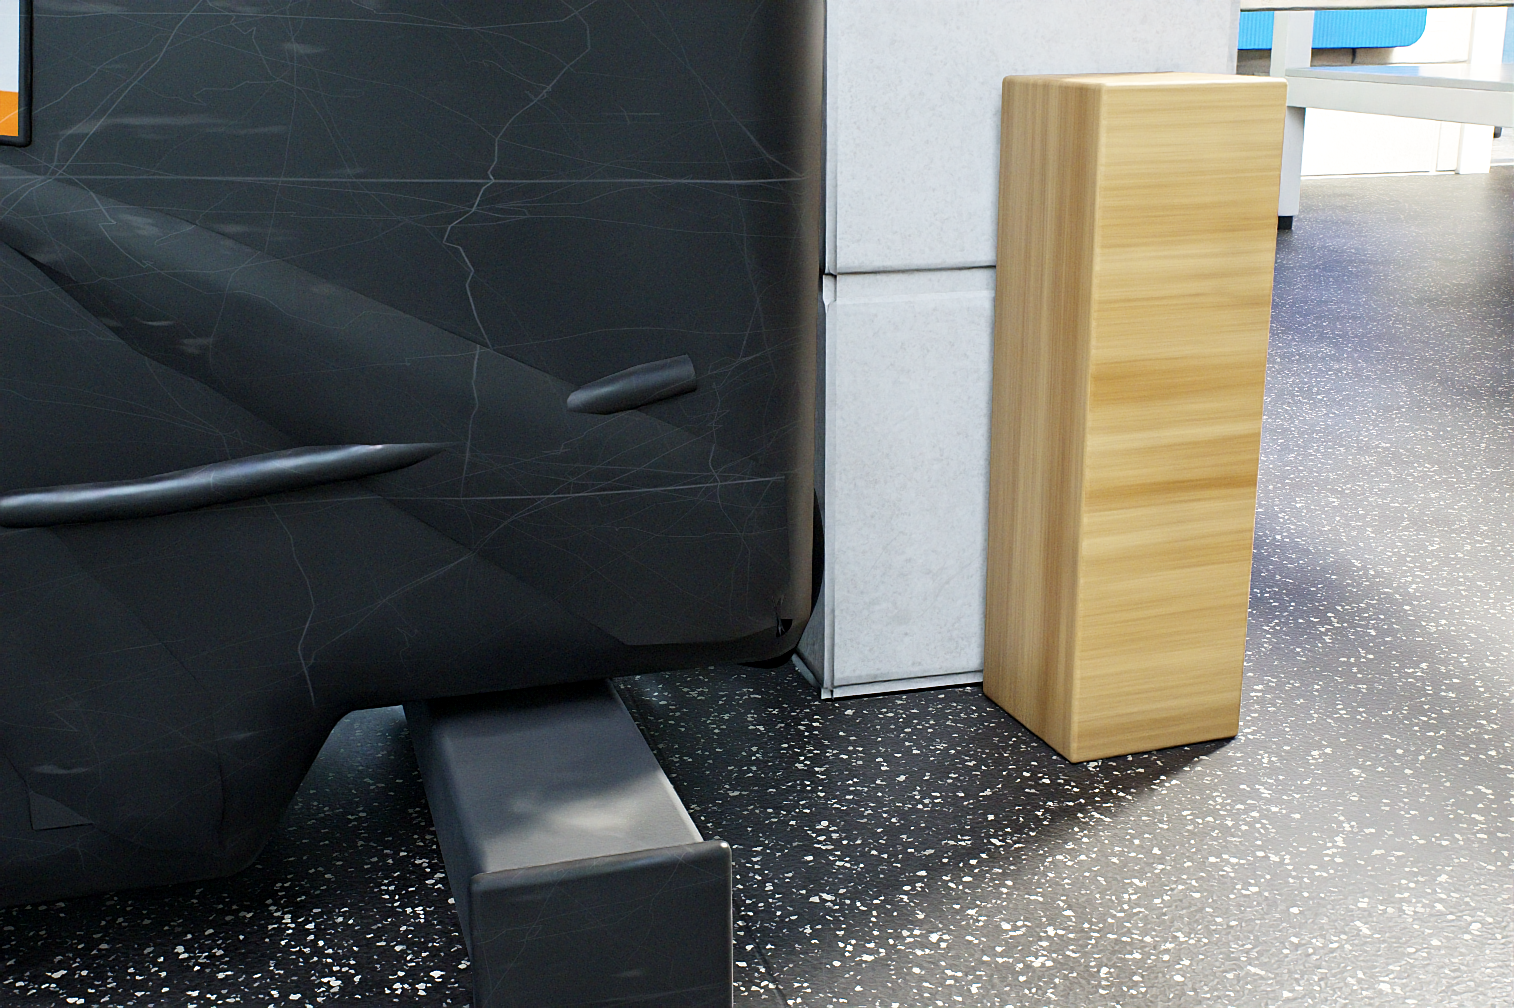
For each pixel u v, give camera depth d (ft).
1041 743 2.621
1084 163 2.337
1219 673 2.588
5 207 1.547
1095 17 2.590
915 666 2.805
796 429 1.900
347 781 2.511
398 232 1.666
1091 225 2.336
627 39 1.716
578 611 1.861
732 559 1.883
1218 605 2.554
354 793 2.472
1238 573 2.552
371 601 1.794
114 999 1.964
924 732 2.664
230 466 1.687
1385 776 2.501
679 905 1.669
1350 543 3.569
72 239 1.569
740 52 1.753
